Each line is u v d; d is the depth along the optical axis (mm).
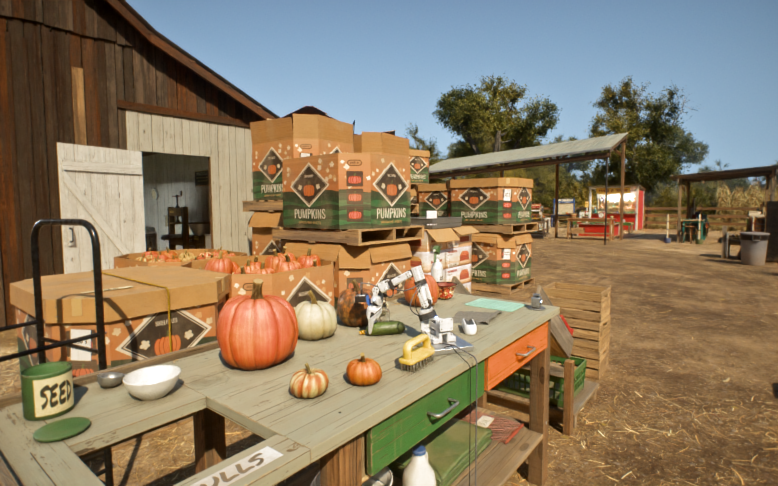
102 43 5383
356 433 953
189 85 6262
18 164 4800
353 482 996
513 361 1672
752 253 9381
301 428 930
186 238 8538
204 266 3970
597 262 10072
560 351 2512
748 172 14345
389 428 1078
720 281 7465
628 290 6729
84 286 2660
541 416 2012
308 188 4144
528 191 6858
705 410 2775
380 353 1405
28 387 958
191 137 6319
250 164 7100
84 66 5248
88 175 5153
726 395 2990
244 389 1132
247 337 1217
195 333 2702
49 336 2328
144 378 1130
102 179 5299
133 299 2397
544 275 8245
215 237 6675
